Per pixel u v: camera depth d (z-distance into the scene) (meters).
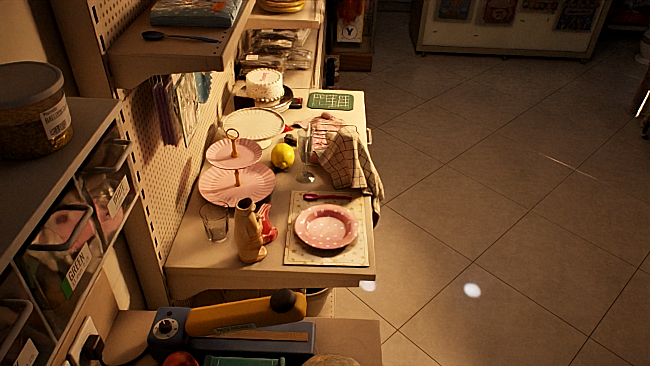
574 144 3.369
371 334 1.054
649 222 2.748
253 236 1.181
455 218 2.714
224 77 1.827
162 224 1.203
